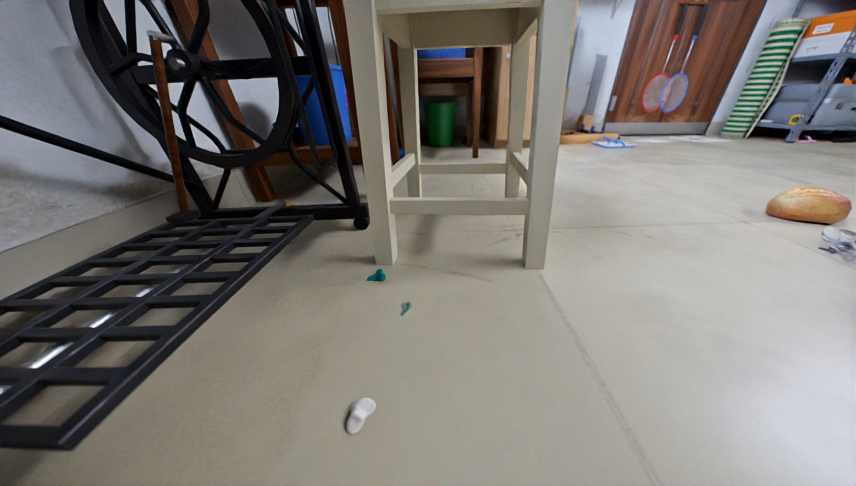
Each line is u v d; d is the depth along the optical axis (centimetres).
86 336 20.0
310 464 19.8
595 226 56.8
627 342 29.4
